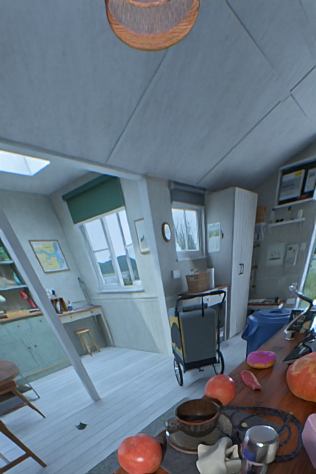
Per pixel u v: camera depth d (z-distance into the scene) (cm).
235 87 155.6
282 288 378.1
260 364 64.6
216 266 319.2
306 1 117.2
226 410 49.8
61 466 170.4
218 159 224.0
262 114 189.6
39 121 127.3
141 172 198.6
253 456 15.8
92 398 250.0
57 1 88.8
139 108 142.1
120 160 176.6
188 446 40.4
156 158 189.7
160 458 34.9
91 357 387.0
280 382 58.6
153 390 258.7
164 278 267.7
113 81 122.9
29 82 109.2
